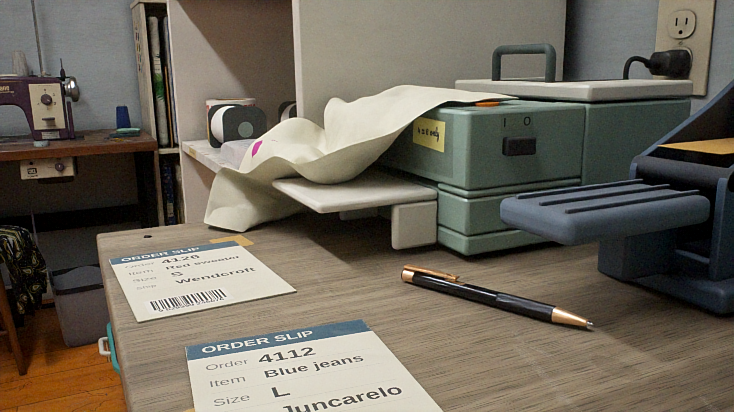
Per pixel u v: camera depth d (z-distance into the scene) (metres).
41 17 2.668
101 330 2.417
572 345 0.349
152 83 2.659
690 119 0.447
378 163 0.618
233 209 0.597
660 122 0.551
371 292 0.434
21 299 2.067
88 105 2.812
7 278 2.809
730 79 0.660
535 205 0.362
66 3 2.697
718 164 0.425
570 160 0.515
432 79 0.747
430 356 0.339
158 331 0.377
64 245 2.883
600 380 0.310
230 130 1.255
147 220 2.884
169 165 2.728
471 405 0.290
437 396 0.298
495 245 0.499
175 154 2.986
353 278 0.463
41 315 2.699
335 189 0.524
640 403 0.289
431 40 0.736
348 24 0.689
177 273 0.476
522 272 0.470
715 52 0.672
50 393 2.052
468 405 0.290
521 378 0.314
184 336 0.369
